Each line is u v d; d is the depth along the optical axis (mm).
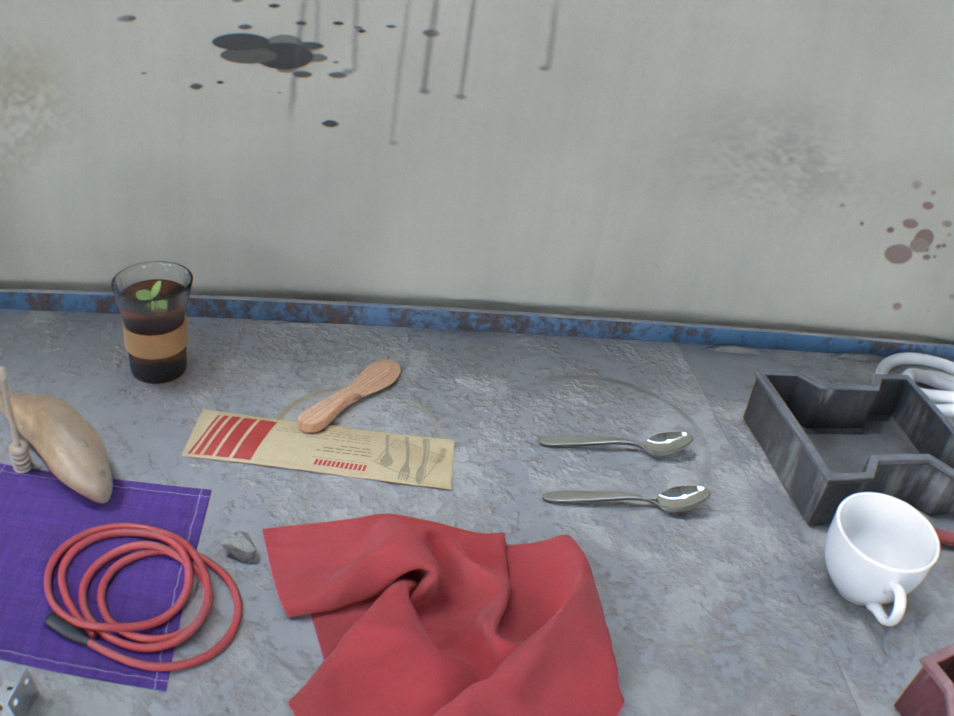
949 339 1162
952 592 704
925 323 1138
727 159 963
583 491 762
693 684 596
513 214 976
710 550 727
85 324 892
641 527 742
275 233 953
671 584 686
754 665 617
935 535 664
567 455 817
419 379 893
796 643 640
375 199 945
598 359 977
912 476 794
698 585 688
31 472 675
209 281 976
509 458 802
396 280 1008
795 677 608
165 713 506
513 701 552
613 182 966
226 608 598
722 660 619
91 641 529
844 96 927
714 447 860
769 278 1065
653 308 1072
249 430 774
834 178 990
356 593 612
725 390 958
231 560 640
